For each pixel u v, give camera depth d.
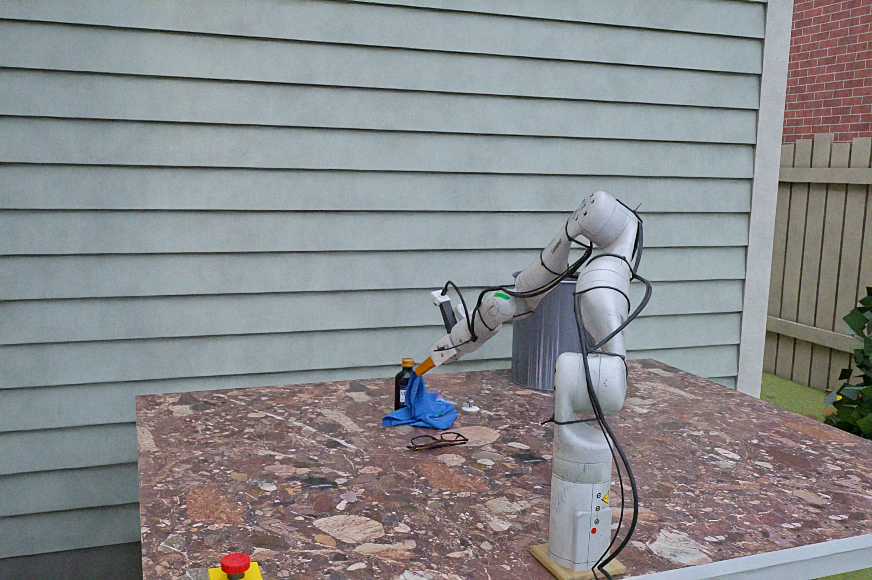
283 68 2.391
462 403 2.166
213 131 2.359
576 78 2.712
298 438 1.860
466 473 1.670
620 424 2.017
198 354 2.434
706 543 1.378
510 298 1.729
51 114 2.203
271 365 2.507
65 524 2.381
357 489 1.574
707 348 3.062
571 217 1.580
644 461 1.763
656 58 2.795
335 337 2.572
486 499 1.541
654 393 2.308
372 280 2.575
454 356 1.903
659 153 2.863
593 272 1.390
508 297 1.728
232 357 2.468
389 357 2.632
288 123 2.415
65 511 2.380
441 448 1.815
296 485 1.587
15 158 2.190
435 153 2.586
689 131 2.884
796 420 2.084
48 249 2.250
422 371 2.003
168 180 2.336
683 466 1.738
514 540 1.373
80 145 2.243
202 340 2.437
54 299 2.287
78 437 2.359
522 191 2.708
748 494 1.594
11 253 2.220
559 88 2.692
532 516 1.470
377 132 2.522
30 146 2.202
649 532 1.415
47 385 2.300
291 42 2.397
